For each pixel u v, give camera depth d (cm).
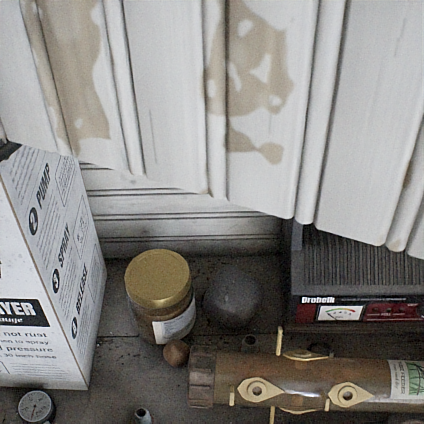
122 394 76.6
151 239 89.0
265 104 21.4
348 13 17.6
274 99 21.0
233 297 79.2
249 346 76.3
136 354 80.7
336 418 73.9
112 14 21.0
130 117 24.7
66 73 24.2
